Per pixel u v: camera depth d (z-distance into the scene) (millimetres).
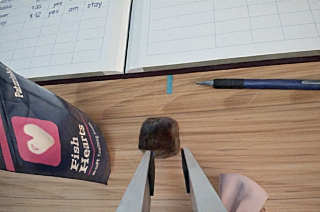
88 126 213
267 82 215
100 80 273
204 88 238
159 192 208
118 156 231
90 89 273
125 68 271
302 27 225
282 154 197
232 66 237
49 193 233
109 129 246
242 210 173
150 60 253
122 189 217
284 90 218
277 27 232
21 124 145
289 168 191
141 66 254
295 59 224
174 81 250
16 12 351
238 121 217
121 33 284
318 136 195
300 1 237
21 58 305
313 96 209
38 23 326
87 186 227
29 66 295
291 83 209
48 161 147
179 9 272
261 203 174
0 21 352
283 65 228
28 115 155
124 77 266
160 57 252
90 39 288
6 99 150
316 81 202
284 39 225
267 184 190
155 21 274
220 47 238
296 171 189
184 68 250
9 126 137
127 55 272
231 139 212
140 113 245
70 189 230
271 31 232
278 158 196
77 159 178
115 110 254
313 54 219
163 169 215
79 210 219
